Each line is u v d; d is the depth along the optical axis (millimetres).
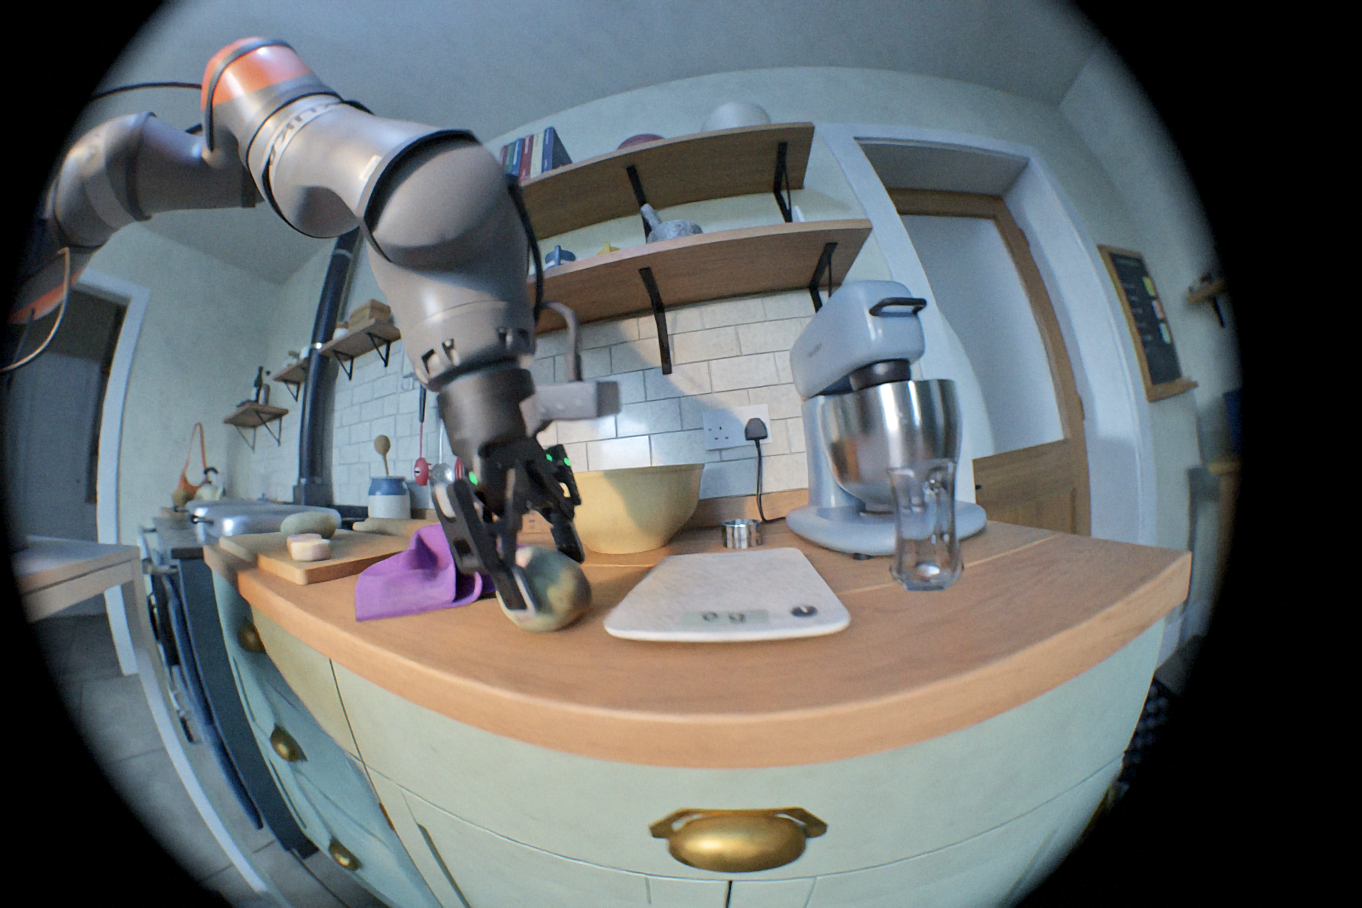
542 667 184
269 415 1284
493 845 151
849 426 347
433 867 161
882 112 684
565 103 1006
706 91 875
